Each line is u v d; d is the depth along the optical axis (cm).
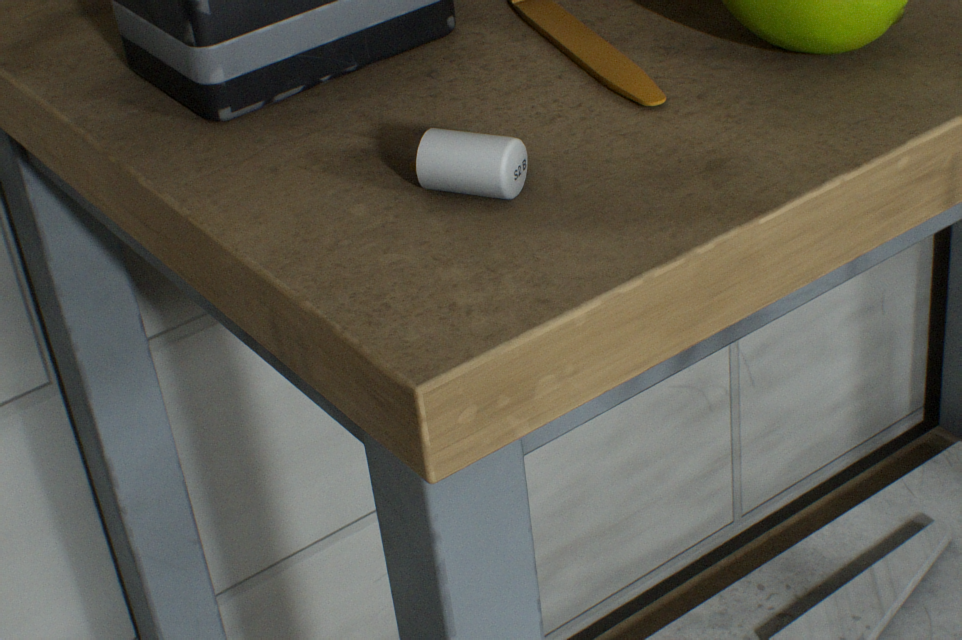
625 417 121.9
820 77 58.5
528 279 49.3
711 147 55.0
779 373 131.1
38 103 63.4
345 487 107.7
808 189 52.1
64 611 98.0
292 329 50.9
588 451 120.9
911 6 62.7
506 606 57.6
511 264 50.1
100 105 62.4
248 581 105.9
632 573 130.3
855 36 57.4
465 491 53.9
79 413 88.0
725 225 50.8
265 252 52.1
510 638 58.5
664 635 123.8
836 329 133.3
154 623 94.4
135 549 91.2
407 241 51.8
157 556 92.3
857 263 62.6
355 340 47.5
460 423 46.7
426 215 53.1
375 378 47.1
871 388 139.8
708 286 50.8
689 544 133.3
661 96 57.7
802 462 138.2
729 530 135.9
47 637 98.0
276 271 51.1
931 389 145.6
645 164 54.5
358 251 51.6
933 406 147.0
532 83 60.4
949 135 55.1
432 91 60.6
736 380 128.1
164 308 93.4
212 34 58.0
